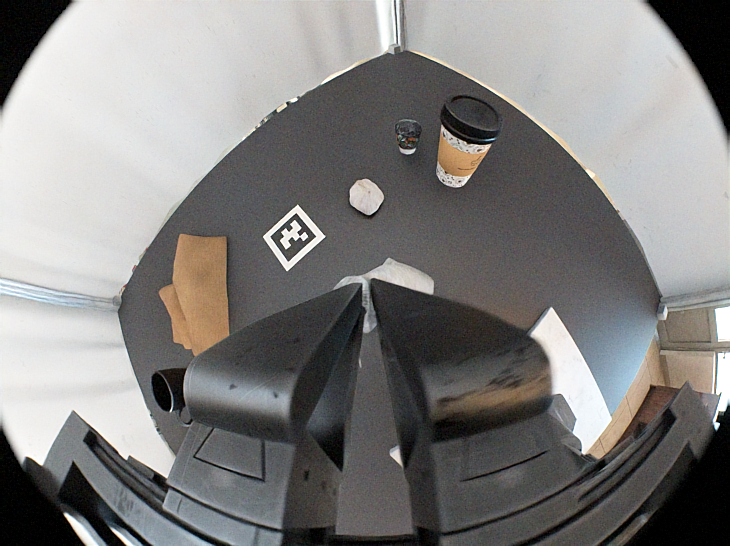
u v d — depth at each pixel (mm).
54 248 187
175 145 346
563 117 291
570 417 215
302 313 51
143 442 281
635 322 228
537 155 342
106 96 137
